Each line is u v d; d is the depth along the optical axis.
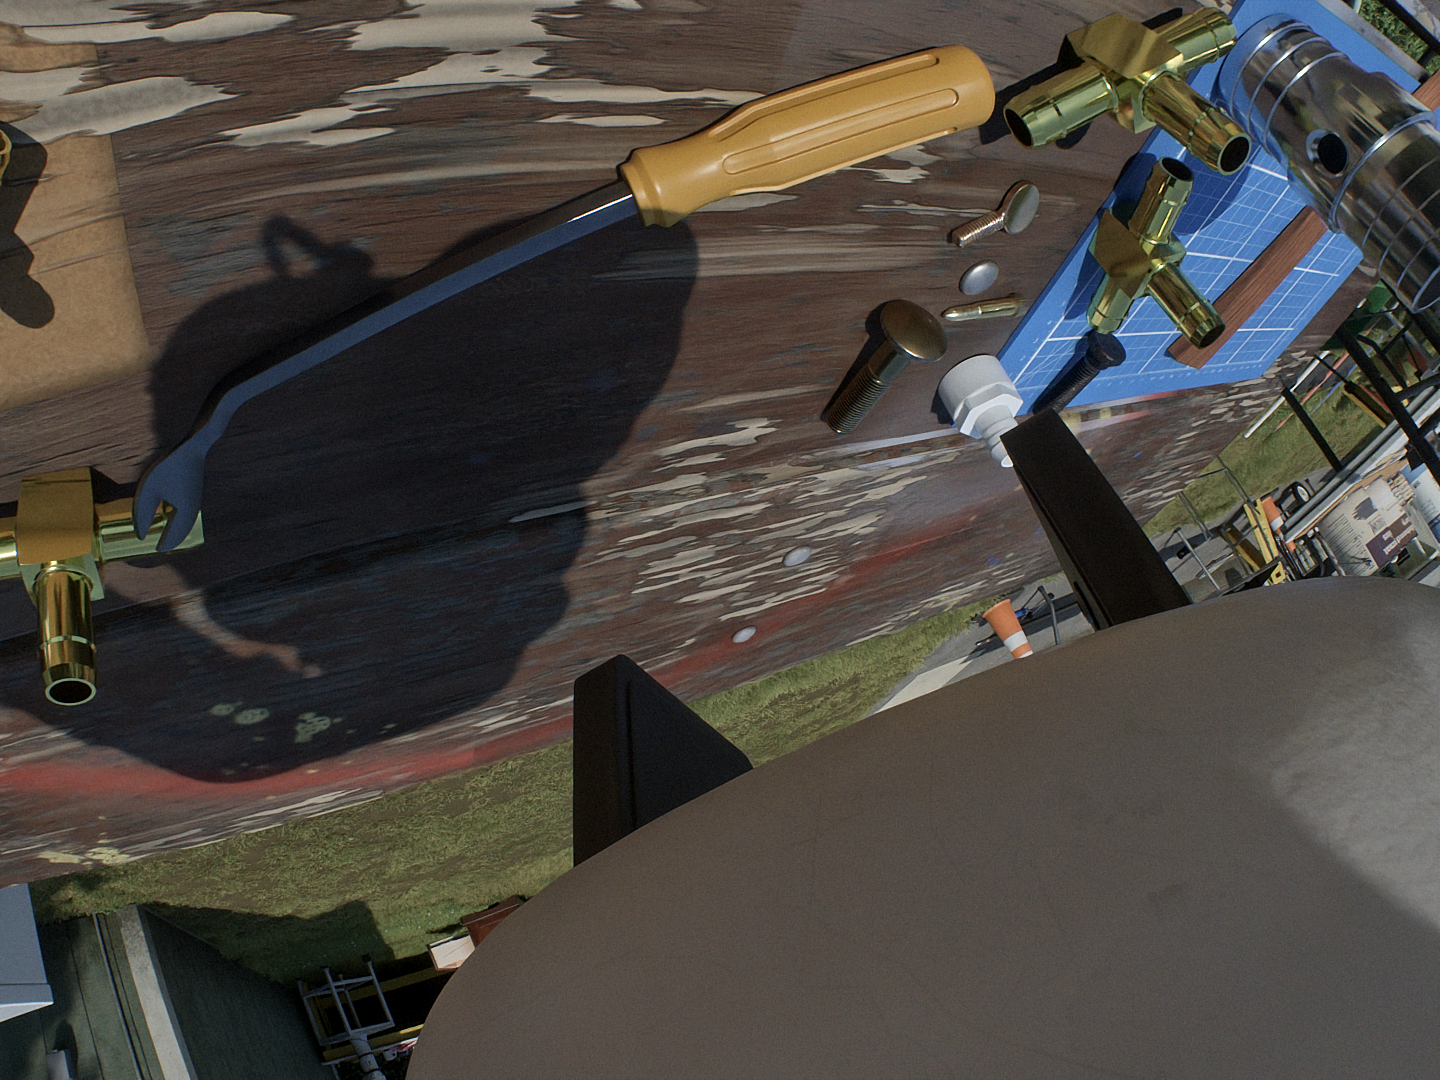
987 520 0.476
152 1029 2.379
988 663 5.645
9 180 0.099
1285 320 0.411
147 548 0.167
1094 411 0.421
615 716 0.059
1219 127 0.152
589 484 0.285
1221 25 0.163
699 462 0.287
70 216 0.111
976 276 0.254
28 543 0.144
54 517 0.150
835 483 0.347
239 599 0.237
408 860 3.611
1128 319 0.326
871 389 0.268
